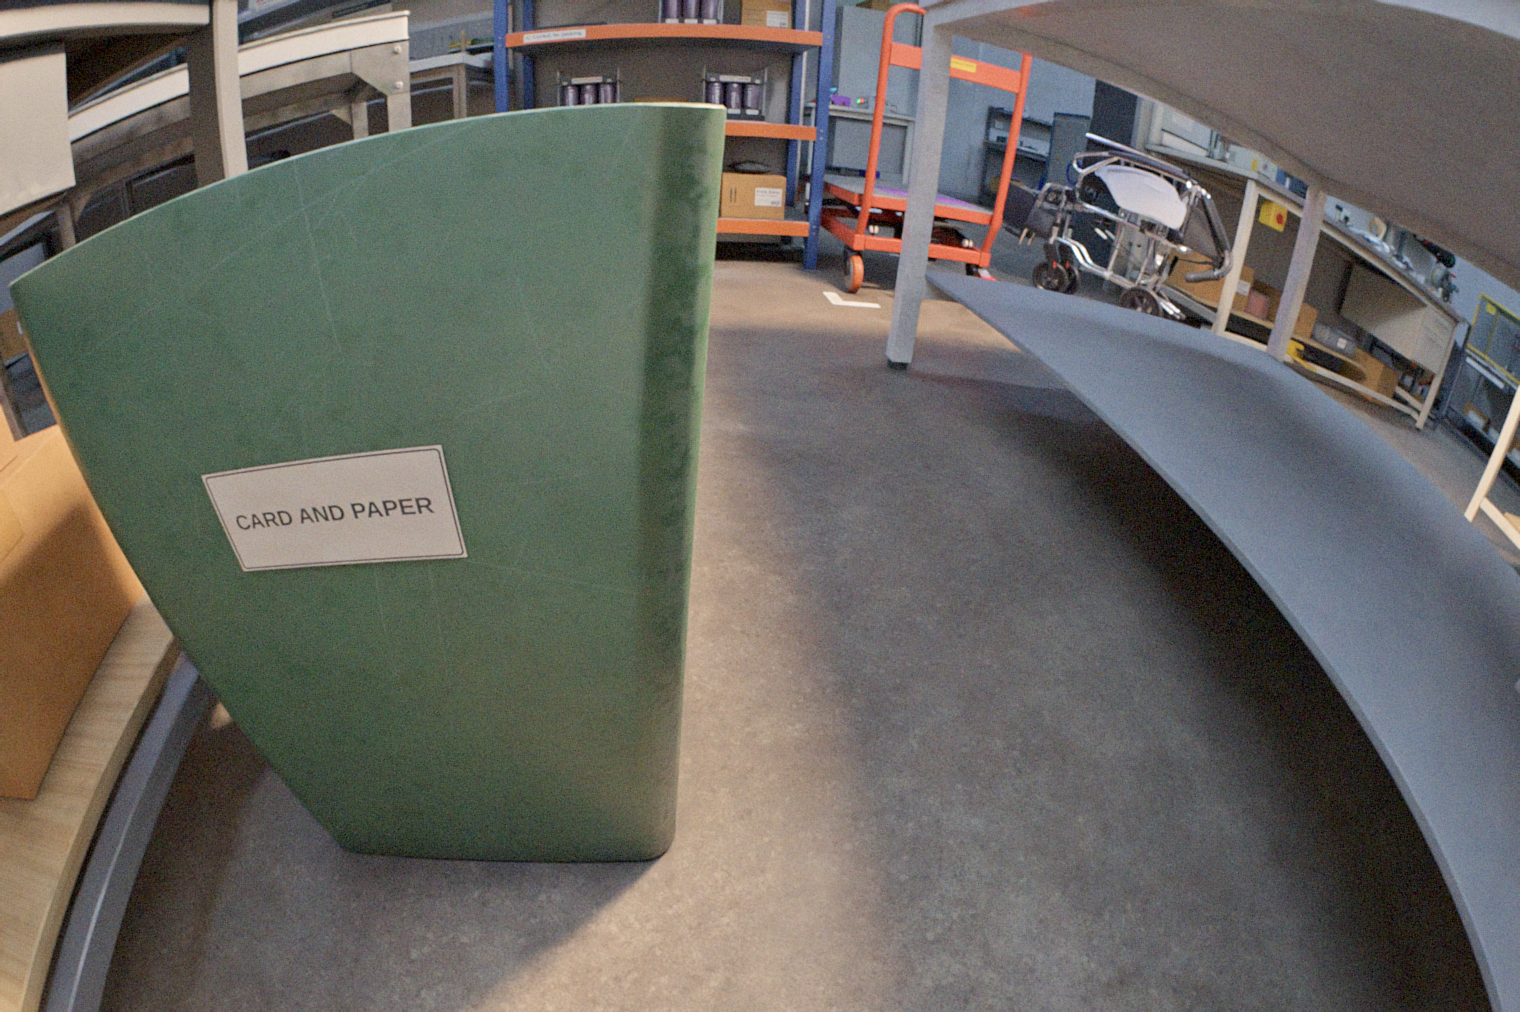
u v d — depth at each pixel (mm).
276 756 403
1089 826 557
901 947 479
